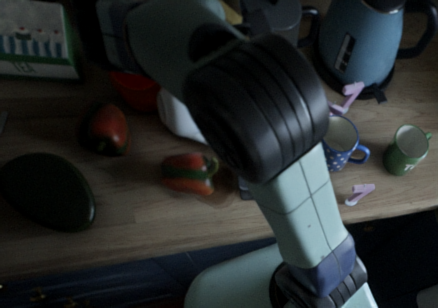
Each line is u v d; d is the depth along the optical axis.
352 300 0.553
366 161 0.830
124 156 0.665
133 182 0.664
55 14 0.595
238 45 0.223
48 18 0.591
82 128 0.592
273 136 0.215
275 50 0.210
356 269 0.412
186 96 0.214
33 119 0.625
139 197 0.665
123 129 0.623
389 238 1.299
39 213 0.571
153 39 0.216
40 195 0.572
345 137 0.771
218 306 0.489
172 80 0.234
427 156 0.887
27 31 0.578
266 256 0.518
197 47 0.210
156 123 0.690
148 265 0.863
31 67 0.602
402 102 0.883
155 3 0.223
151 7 0.221
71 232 0.600
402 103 0.882
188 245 0.683
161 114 0.664
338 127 0.751
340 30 0.711
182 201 0.688
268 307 0.510
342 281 0.405
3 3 0.572
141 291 1.109
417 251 1.129
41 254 0.605
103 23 0.270
